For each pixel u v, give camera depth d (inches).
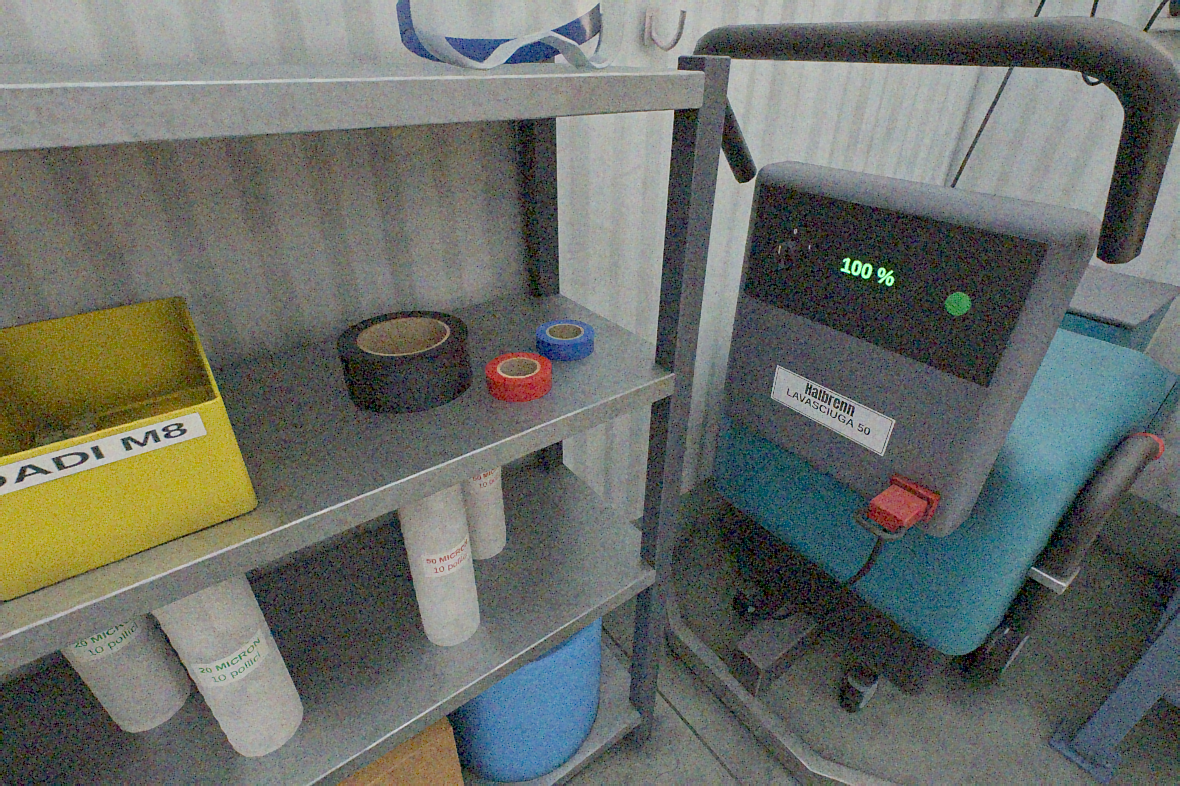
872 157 44.44
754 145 35.96
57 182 17.88
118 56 17.38
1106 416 26.45
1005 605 28.08
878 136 43.72
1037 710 39.09
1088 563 50.41
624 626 44.42
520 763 30.22
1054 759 36.39
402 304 26.35
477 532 27.55
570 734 31.12
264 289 22.68
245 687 18.73
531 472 34.35
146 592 13.57
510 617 25.62
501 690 26.72
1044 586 26.81
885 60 17.20
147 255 19.78
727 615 45.39
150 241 19.67
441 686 22.83
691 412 43.87
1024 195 48.33
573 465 38.58
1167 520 47.31
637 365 22.81
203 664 17.62
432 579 22.24
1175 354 43.82
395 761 24.10
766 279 28.10
